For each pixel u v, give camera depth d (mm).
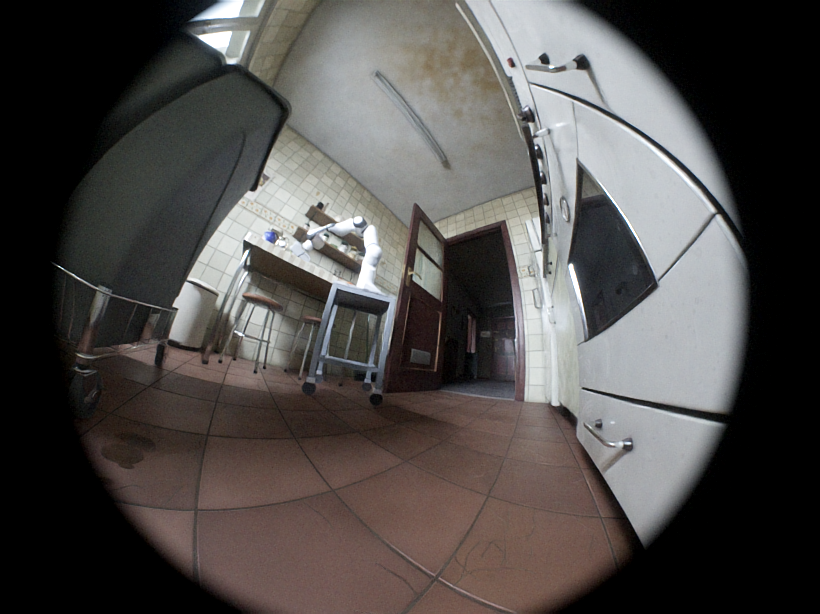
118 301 93
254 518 83
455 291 4306
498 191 1931
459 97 1009
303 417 450
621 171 76
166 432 116
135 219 98
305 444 302
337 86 980
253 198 1131
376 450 353
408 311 1470
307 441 318
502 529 109
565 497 131
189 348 602
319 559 64
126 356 185
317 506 141
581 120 92
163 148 102
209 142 174
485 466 292
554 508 117
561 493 144
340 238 1864
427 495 202
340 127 1421
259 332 1148
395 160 1811
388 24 447
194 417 200
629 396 103
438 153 1589
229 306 992
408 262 1546
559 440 363
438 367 1731
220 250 950
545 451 315
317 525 109
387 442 409
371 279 1150
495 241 2856
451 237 2369
